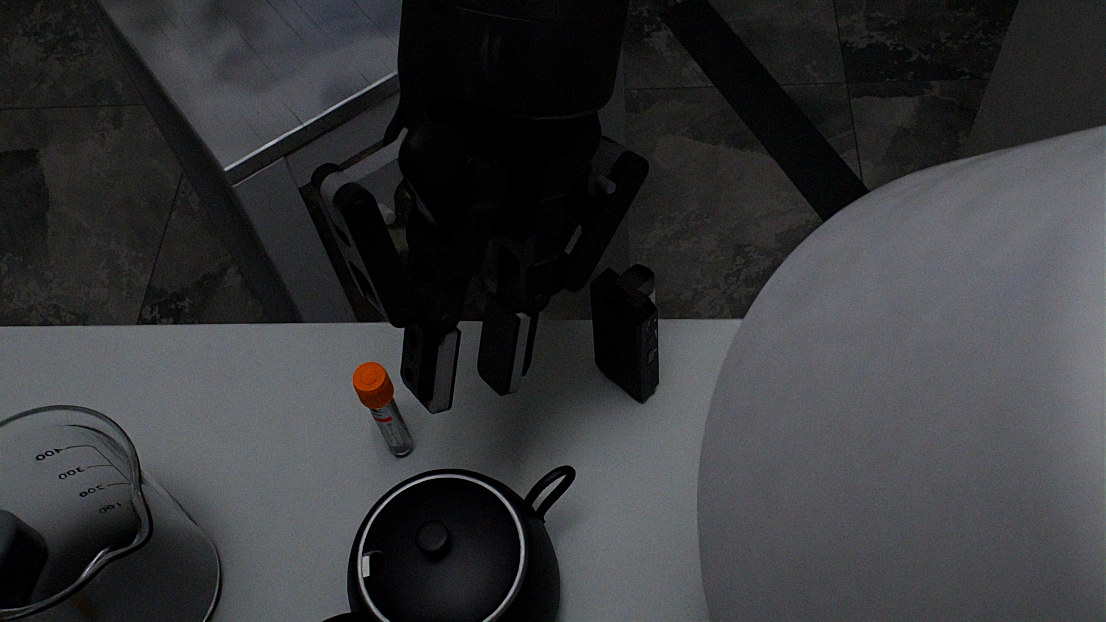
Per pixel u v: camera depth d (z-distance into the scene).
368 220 0.340
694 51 1.950
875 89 1.864
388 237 0.348
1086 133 0.209
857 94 1.862
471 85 0.326
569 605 0.507
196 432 0.576
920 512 0.178
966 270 0.188
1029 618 0.159
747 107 1.861
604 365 0.561
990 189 0.207
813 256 0.252
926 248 0.206
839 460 0.200
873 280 0.216
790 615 0.210
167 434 0.577
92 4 0.888
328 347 0.599
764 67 1.917
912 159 1.771
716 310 1.641
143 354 0.607
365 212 0.336
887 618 0.186
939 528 0.174
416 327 0.387
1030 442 0.159
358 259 0.351
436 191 0.353
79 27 2.141
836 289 0.227
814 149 1.793
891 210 0.239
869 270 0.220
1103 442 0.150
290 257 0.770
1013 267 0.177
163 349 0.608
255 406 0.582
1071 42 0.732
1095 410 0.151
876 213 0.245
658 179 1.794
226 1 0.767
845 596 0.195
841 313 0.219
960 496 0.170
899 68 1.887
